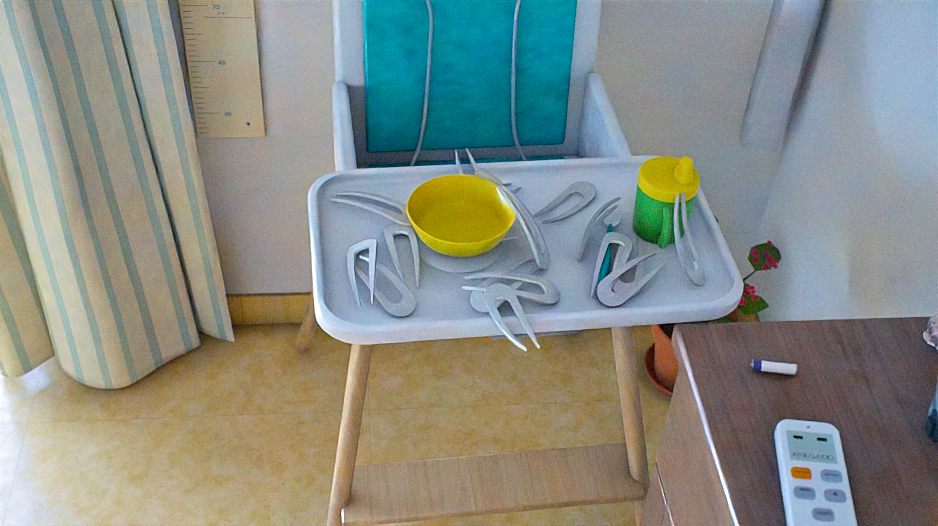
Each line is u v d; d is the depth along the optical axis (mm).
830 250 1903
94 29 1658
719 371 1109
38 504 1918
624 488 1687
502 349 2245
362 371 1552
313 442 2049
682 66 1958
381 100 1655
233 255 2142
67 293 1896
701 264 1336
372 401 2127
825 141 1913
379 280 1283
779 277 2134
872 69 1735
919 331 1167
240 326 2247
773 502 998
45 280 1906
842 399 1092
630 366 1618
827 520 964
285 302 2221
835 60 1866
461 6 1591
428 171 1416
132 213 1886
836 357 1133
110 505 1925
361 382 1558
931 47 1558
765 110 1983
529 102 1695
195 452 2017
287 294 2214
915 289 1618
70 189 1731
